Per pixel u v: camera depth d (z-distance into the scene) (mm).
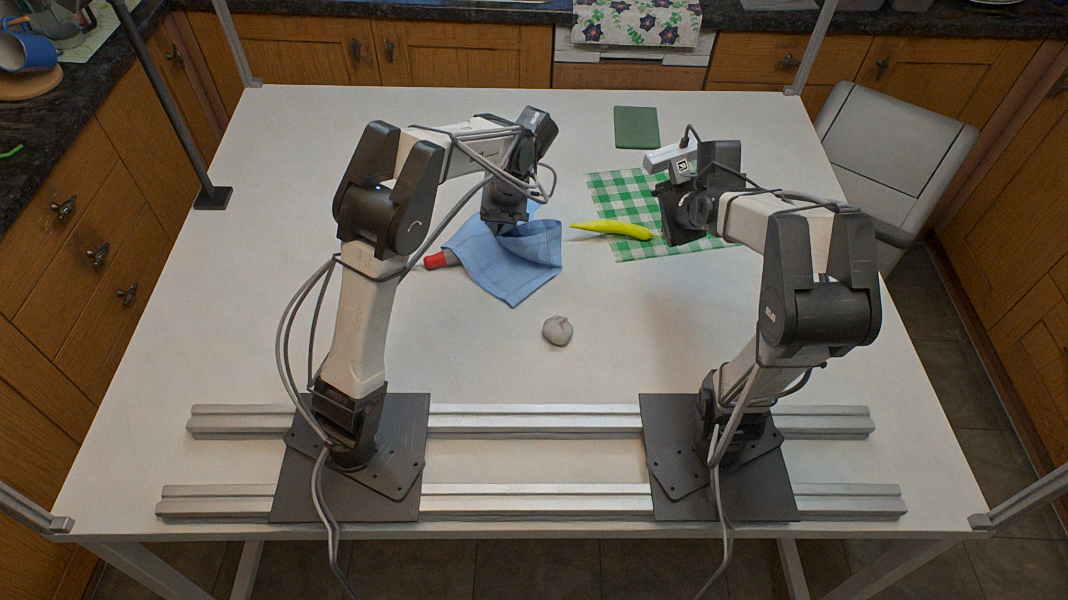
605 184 1356
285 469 904
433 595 1668
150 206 1715
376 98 1525
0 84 1425
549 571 1711
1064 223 1768
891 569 1109
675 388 1054
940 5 1776
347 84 1946
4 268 1256
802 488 911
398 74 1907
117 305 1593
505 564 1719
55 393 1400
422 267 1202
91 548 966
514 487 901
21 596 1342
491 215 1043
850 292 599
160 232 1762
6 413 1283
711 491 899
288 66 1906
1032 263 1872
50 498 1409
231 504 878
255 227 1256
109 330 1567
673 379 1064
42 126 1366
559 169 1384
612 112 1513
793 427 971
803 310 590
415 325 1120
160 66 1748
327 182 1340
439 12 1733
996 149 2033
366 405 817
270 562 1710
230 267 1191
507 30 1792
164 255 1785
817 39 1461
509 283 1180
